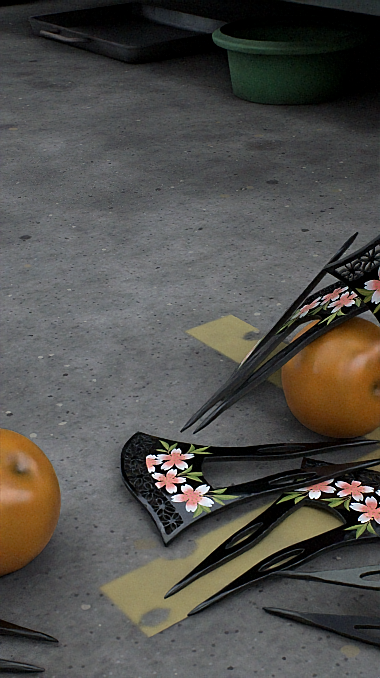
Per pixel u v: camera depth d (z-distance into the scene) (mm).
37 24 1713
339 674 432
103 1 2042
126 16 1839
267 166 1055
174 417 621
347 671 434
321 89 1265
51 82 1426
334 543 498
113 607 474
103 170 1062
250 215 928
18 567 478
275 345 588
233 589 474
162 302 769
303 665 437
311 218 916
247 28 1365
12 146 1152
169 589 482
